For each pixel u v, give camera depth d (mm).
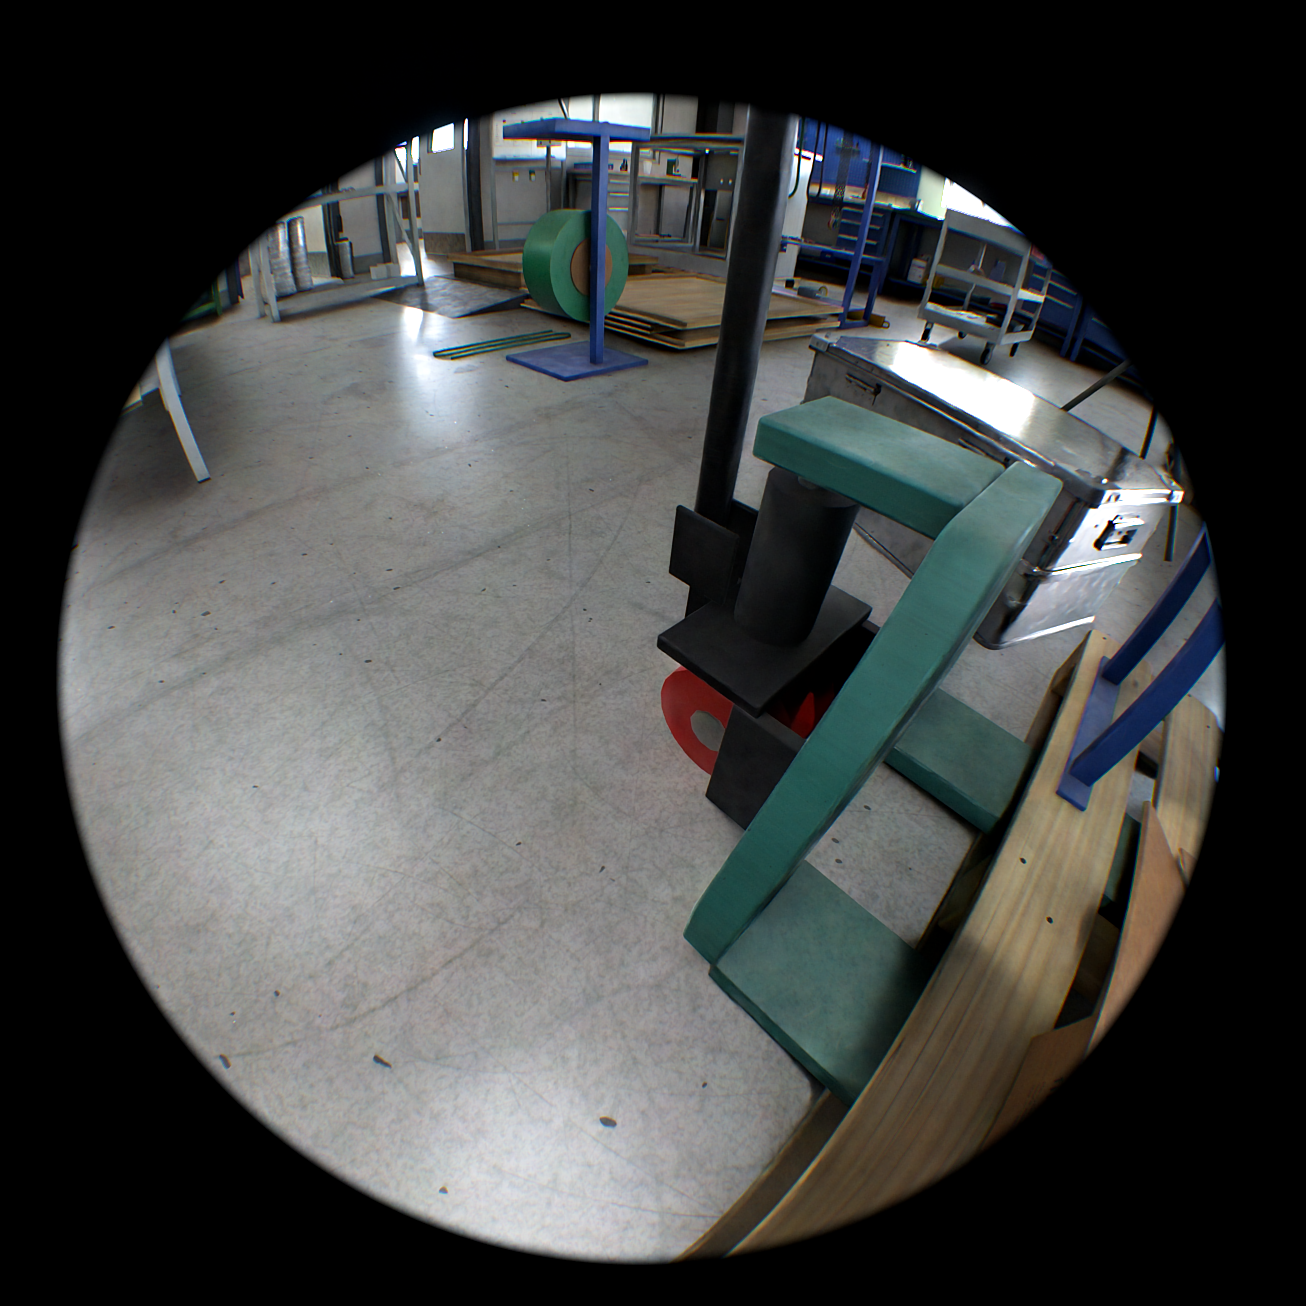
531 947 538
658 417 1617
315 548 1018
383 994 491
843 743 352
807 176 3320
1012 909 471
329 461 1301
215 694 740
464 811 643
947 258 4515
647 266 3374
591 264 1686
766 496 461
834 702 354
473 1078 448
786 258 3740
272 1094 407
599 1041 480
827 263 4911
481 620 893
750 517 559
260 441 1394
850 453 362
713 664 520
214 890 540
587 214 1576
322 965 503
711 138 3090
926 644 314
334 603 902
